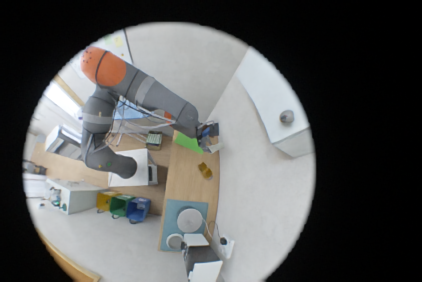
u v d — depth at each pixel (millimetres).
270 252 137
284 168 178
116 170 476
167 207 604
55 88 546
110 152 369
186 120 268
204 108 888
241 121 429
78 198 738
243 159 420
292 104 66
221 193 607
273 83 91
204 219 586
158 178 1503
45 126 1108
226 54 284
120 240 564
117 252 422
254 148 338
